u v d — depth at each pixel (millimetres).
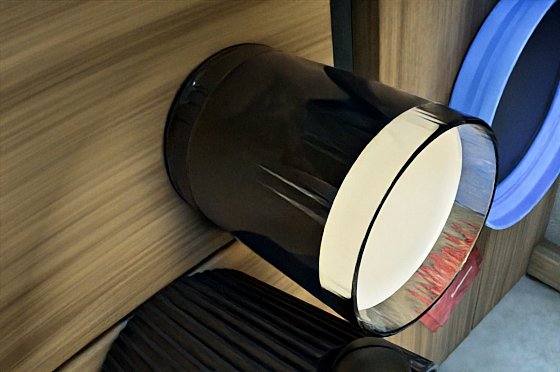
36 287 173
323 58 226
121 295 207
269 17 191
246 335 204
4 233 153
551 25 351
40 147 149
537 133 434
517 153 426
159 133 182
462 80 296
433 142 179
